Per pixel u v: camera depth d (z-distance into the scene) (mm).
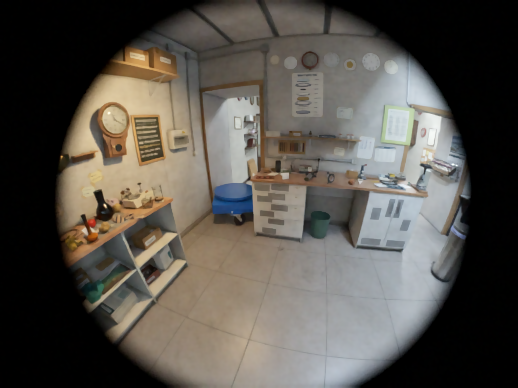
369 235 1965
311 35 1750
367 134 2066
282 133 2383
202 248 2210
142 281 1282
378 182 1946
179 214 2367
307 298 1498
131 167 1557
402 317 1171
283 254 2093
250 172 4905
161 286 1491
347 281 1644
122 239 1098
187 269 1850
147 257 1344
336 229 2567
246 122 4443
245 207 2599
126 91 1326
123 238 1093
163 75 1477
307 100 2115
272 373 920
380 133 2008
